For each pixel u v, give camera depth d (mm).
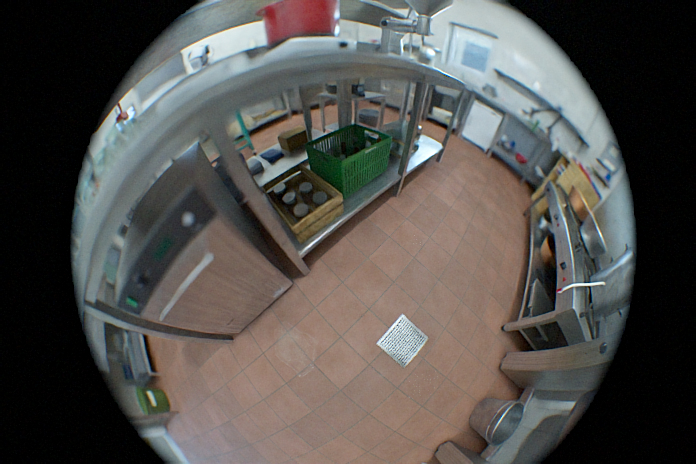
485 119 1315
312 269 881
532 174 1250
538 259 702
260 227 1021
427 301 788
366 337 711
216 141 191
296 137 1094
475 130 1563
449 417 443
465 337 673
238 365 591
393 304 788
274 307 772
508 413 262
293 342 690
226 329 551
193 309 333
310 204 834
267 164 1073
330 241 965
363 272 873
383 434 438
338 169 689
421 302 787
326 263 898
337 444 405
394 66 268
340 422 484
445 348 658
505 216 1103
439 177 1290
